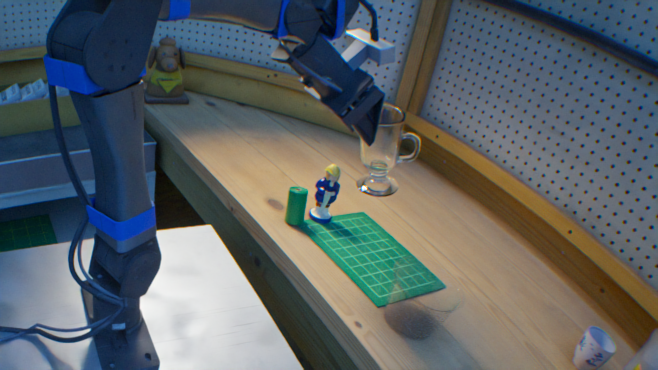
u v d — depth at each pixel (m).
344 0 0.480
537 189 0.765
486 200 0.948
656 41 0.419
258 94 1.252
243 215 0.862
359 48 0.538
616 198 0.595
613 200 0.602
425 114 1.005
